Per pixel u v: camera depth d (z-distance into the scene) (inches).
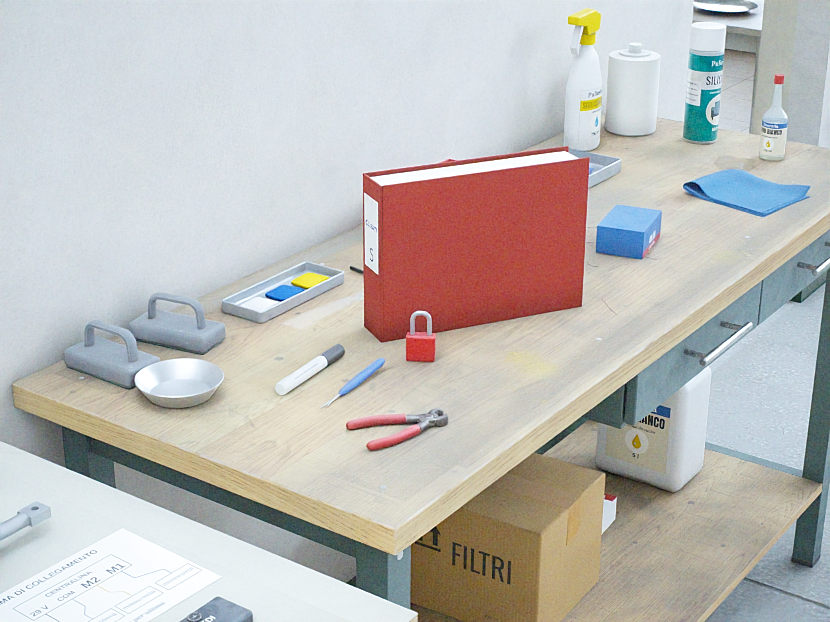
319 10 87.52
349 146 93.07
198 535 61.95
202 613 55.71
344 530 63.62
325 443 68.59
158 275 81.40
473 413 71.44
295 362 76.63
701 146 112.11
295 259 90.08
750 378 153.54
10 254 72.34
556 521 95.89
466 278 79.63
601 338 79.58
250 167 85.69
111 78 75.14
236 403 72.30
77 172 74.72
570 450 122.61
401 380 74.74
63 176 74.00
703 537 110.28
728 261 90.12
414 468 66.48
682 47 129.76
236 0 81.42
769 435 142.02
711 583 104.68
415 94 97.71
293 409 71.74
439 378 74.97
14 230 72.19
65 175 74.10
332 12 88.57
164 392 73.09
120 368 73.52
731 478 118.42
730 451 122.96
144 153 78.33
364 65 92.40
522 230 80.02
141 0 75.58
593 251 91.56
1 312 72.72
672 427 113.83
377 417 70.06
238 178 85.04
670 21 126.60
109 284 78.44
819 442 116.73
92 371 74.63
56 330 76.05
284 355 77.41
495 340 79.28
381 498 64.04
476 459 67.26
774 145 108.18
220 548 61.04
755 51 174.36
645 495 115.92
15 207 71.91
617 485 117.34
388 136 96.29
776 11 162.45
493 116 106.42
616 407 84.10
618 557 107.75
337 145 92.02
